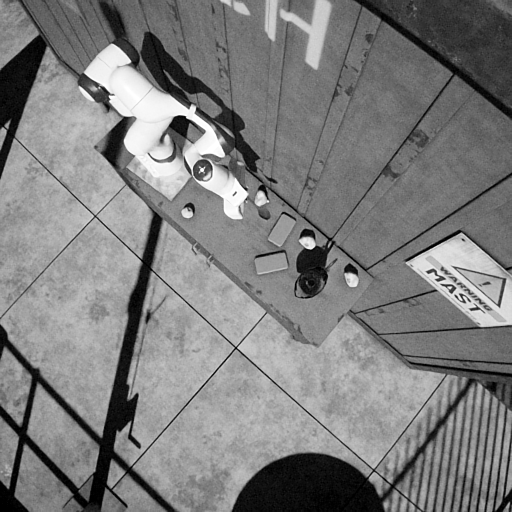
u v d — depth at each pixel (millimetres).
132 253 2893
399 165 1037
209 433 2655
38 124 3088
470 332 1538
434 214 1109
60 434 2630
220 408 2689
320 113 1127
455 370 2043
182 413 2678
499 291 1143
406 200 1159
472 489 2599
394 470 2623
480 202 914
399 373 2754
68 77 3176
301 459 2630
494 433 2677
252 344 2779
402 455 2643
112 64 1260
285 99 1201
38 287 2830
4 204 2952
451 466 2630
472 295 1286
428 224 1173
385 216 1330
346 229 1644
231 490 2582
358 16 756
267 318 2817
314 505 2570
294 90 1128
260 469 2613
